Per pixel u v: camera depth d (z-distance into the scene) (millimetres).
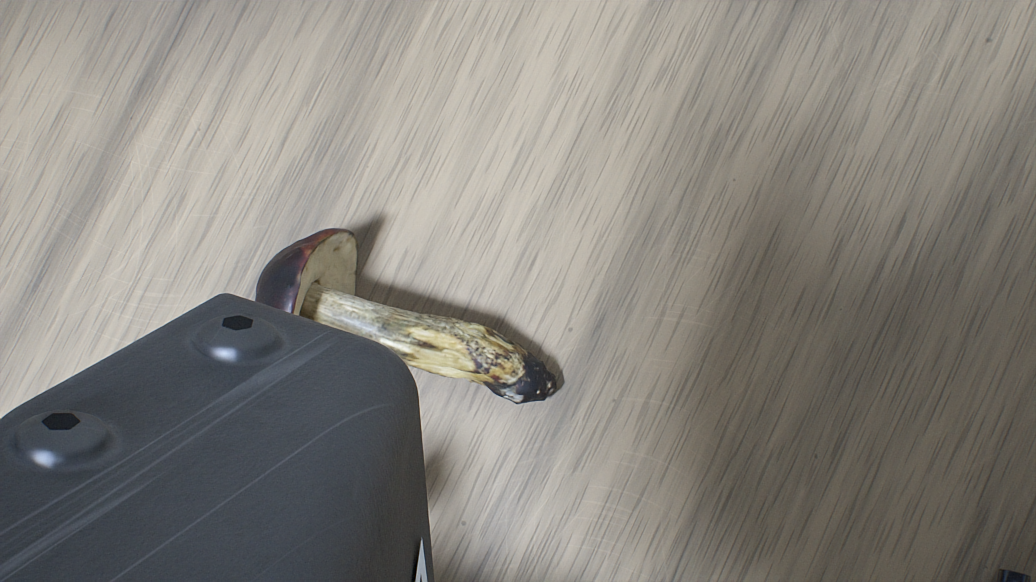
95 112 431
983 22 414
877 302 404
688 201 412
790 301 406
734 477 399
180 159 427
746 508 398
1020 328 399
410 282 415
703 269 409
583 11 424
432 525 404
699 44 419
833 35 417
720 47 419
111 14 436
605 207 414
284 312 136
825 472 397
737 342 405
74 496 110
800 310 405
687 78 418
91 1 437
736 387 403
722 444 401
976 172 407
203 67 431
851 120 412
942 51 413
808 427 400
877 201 408
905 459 396
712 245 410
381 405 125
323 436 119
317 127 425
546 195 416
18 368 421
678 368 405
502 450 406
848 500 396
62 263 425
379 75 426
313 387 125
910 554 392
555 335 409
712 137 415
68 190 428
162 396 122
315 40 429
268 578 104
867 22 416
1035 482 393
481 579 400
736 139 414
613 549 399
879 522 394
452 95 423
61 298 423
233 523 108
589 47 422
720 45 419
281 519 109
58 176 429
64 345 421
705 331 406
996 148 408
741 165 413
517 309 411
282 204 422
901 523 394
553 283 412
